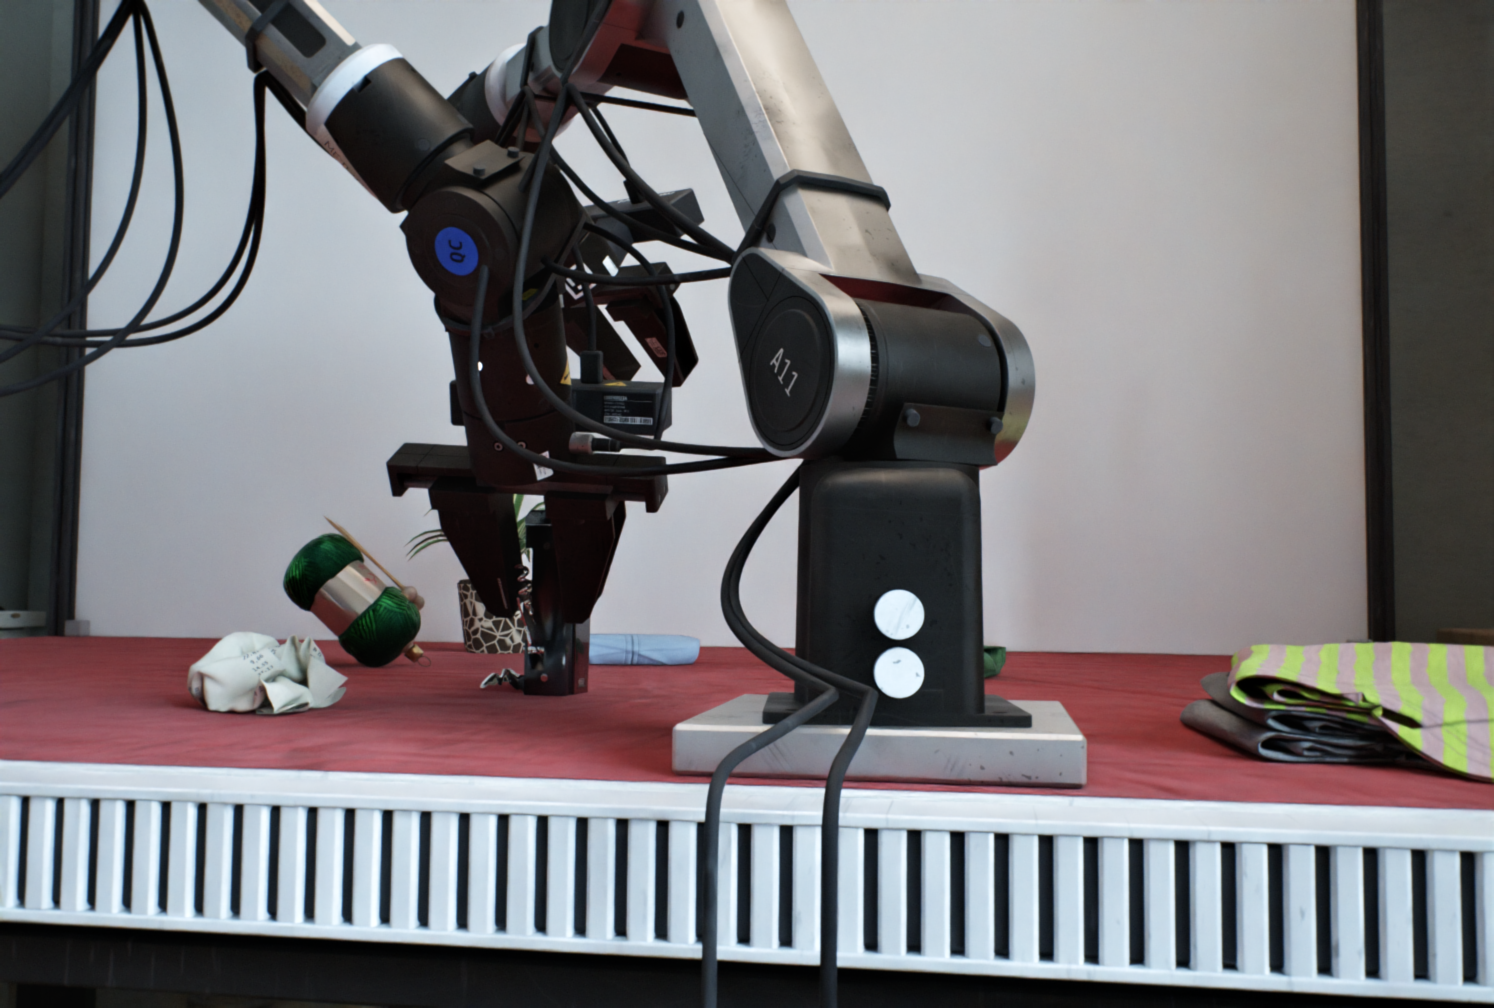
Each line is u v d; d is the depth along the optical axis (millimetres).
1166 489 1342
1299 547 1319
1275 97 1349
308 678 667
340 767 463
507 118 785
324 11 639
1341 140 1336
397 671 967
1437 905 369
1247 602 1323
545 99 779
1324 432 1322
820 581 458
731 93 571
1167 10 1372
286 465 1497
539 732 578
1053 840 390
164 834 435
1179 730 611
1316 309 1330
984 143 1394
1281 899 379
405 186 644
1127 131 1371
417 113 635
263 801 426
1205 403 1342
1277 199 1343
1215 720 559
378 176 640
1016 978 435
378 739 546
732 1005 439
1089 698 785
